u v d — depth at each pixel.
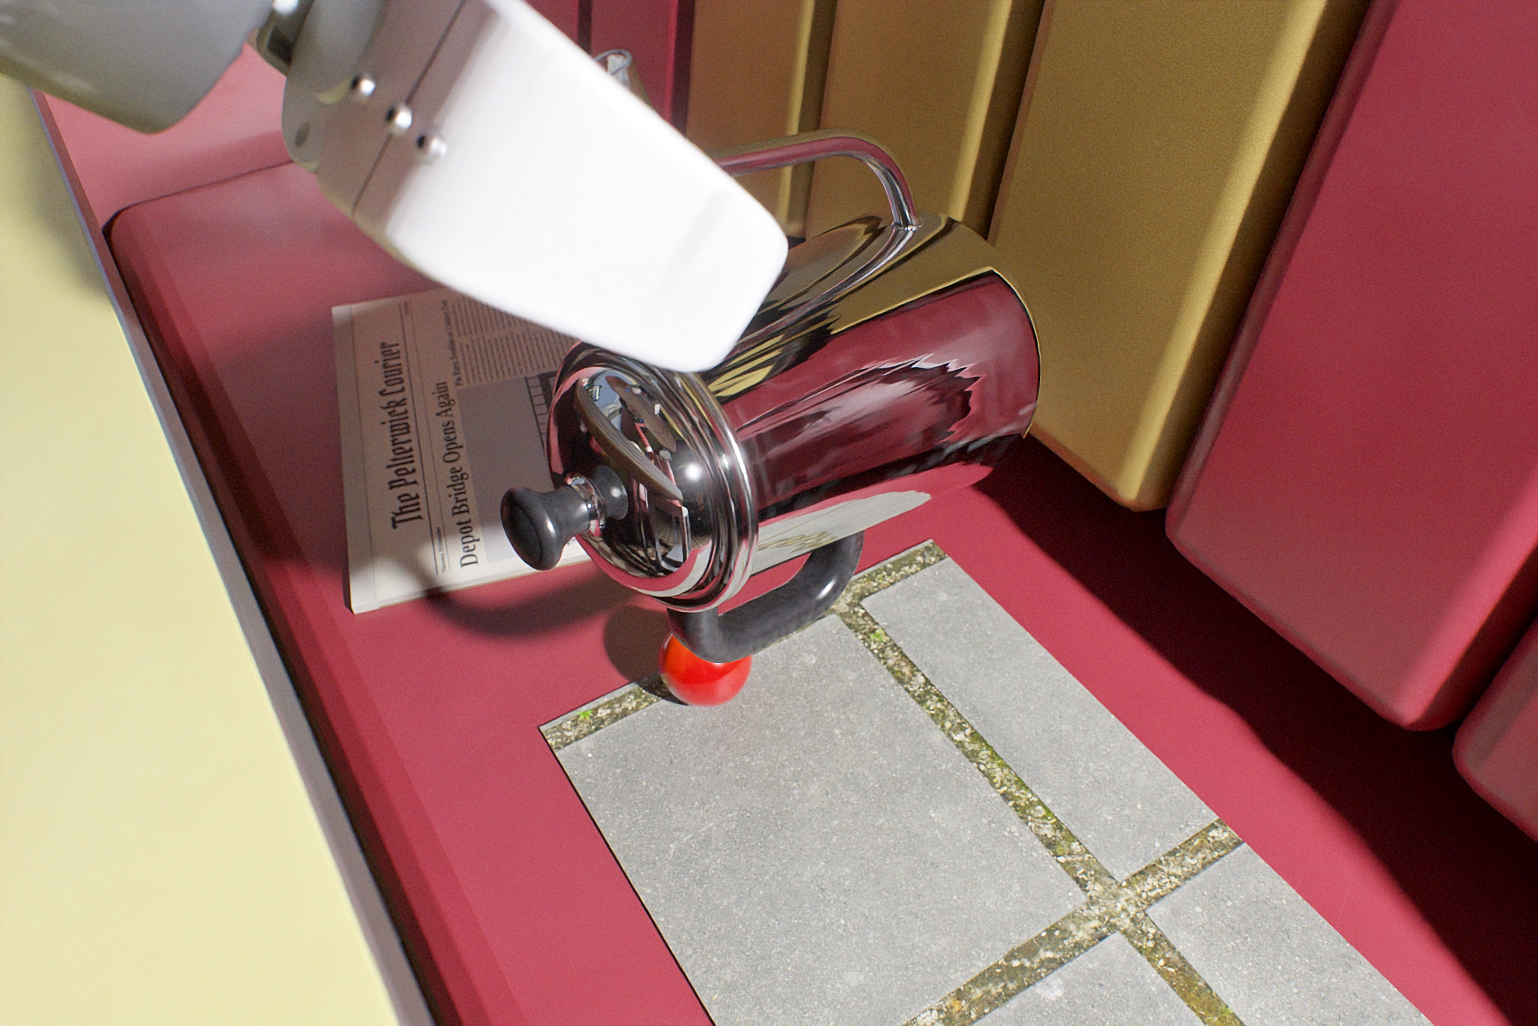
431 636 0.618
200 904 0.195
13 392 0.296
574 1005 0.476
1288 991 0.471
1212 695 0.578
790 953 0.487
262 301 0.848
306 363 0.793
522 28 0.215
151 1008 0.182
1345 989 0.471
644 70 0.861
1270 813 0.531
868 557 0.651
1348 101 0.429
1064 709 0.572
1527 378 0.400
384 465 0.707
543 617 0.626
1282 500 0.495
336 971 0.186
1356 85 0.425
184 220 0.933
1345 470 0.467
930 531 0.664
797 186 0.746
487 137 0.217
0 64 0.227
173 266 0.885
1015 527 0.665
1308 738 0.559
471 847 0.529
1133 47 0.499
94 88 0.232
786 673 0.592
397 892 0.529
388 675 0.600
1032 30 0.561
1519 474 0.411
